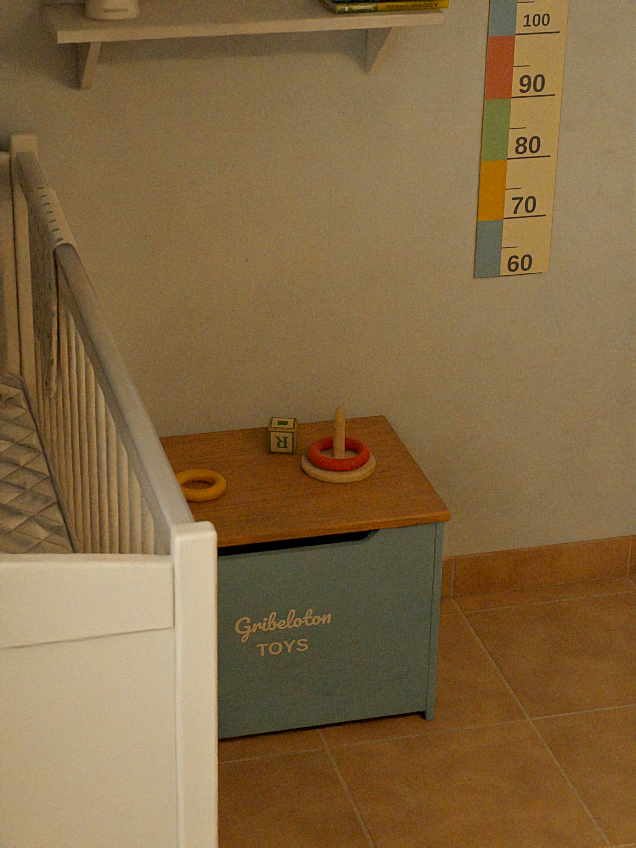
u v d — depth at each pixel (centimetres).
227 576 286.8
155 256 301.0
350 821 284.5
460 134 305.5
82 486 249.9
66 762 184.4
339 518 288.3
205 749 186.9
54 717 181.9
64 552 245.1
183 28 270.1
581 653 326.7
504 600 341.8
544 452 335.2
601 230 319.4
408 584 295.8
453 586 341.5
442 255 313.8
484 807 288.1
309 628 294.5
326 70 295.2
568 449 336.2
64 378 259.0
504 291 319.6
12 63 282.3
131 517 210.7
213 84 291.5
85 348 230.3
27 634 176.6
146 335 306.3
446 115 303.5
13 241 289.9
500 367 325.6
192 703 184.3
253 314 309.6
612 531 346.2
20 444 271.8
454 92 302.2
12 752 182.3
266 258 306.0
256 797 289.3
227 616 289.8
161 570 177.3
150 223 298.4
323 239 307.1
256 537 284.0
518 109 305.5
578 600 342.3
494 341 323.2
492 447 332.0
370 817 285.4
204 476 297.0
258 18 274.1
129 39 268.8
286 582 289.9
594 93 308.5
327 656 297.6
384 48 288.0
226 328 309.4
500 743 302.8
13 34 280.5
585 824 284.9
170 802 189.6
